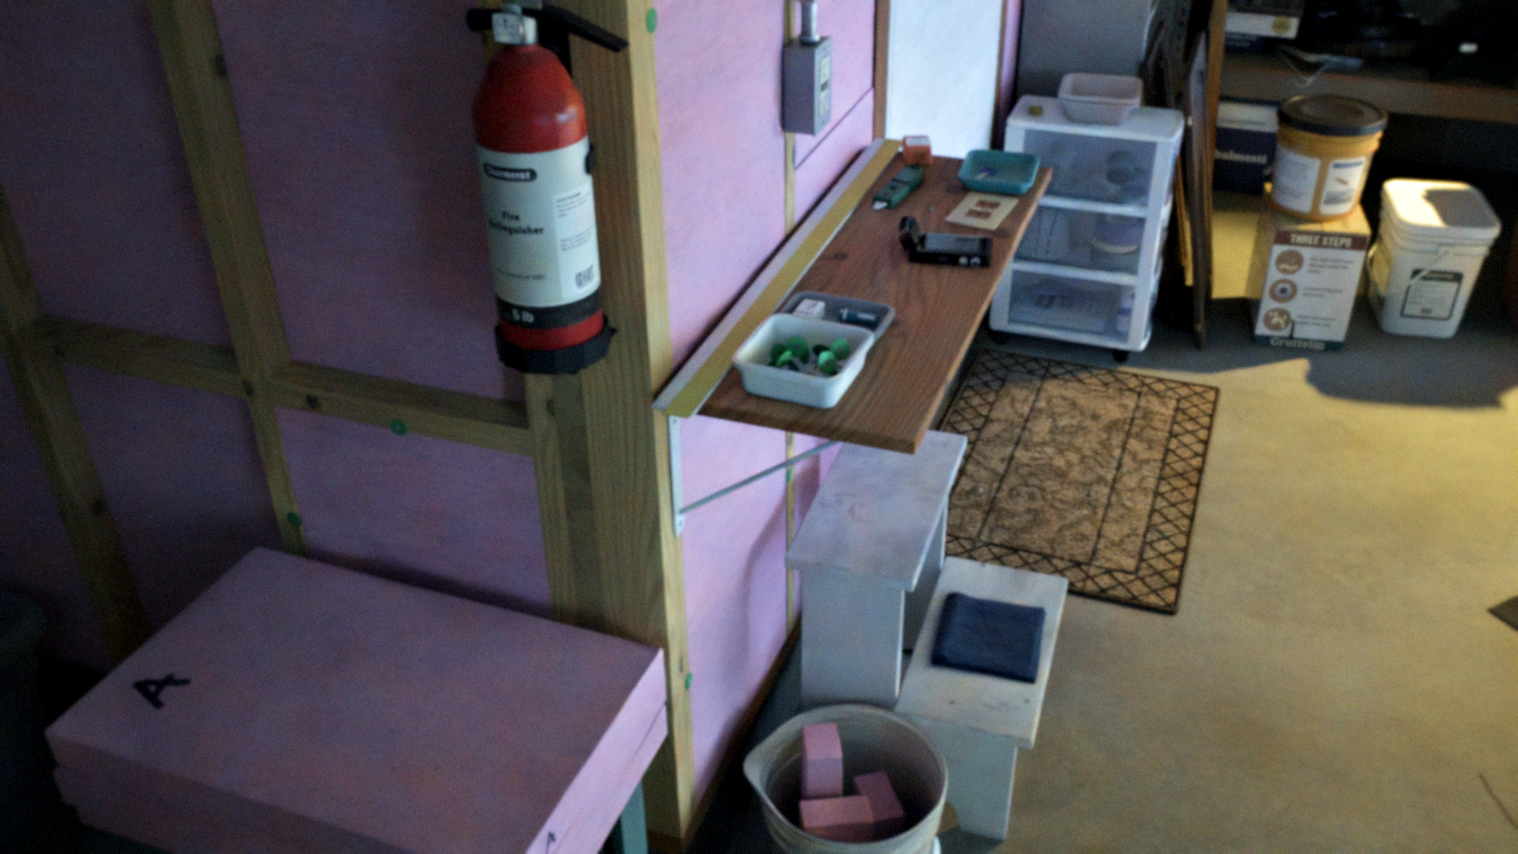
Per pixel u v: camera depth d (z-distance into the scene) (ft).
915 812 6.695
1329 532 9.177
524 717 4.984
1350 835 6.968
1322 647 8.193
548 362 4.495
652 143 4.534
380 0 4.670
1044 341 11.528
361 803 4.640
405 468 5.571
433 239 5.123
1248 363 11.163
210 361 5.726
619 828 5.747
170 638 5.384
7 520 6.773
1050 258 11.025
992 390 10.777
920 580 7.643
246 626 5.441
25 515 6.697
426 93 4.799
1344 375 10.977
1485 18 13.873
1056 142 11.319
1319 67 13.515
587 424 5.098
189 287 5.709
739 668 6.591
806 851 6.040
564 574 5.555
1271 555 8.969
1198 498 9.481
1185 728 7.630
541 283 4.357
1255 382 10.899
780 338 5.151
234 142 5.175
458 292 5.212
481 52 4.636
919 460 7.022
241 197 5.264
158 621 7.041
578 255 4.368
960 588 7.420
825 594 6.484
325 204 5.220
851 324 5.342
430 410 5.363
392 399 5.439
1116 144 10.811
